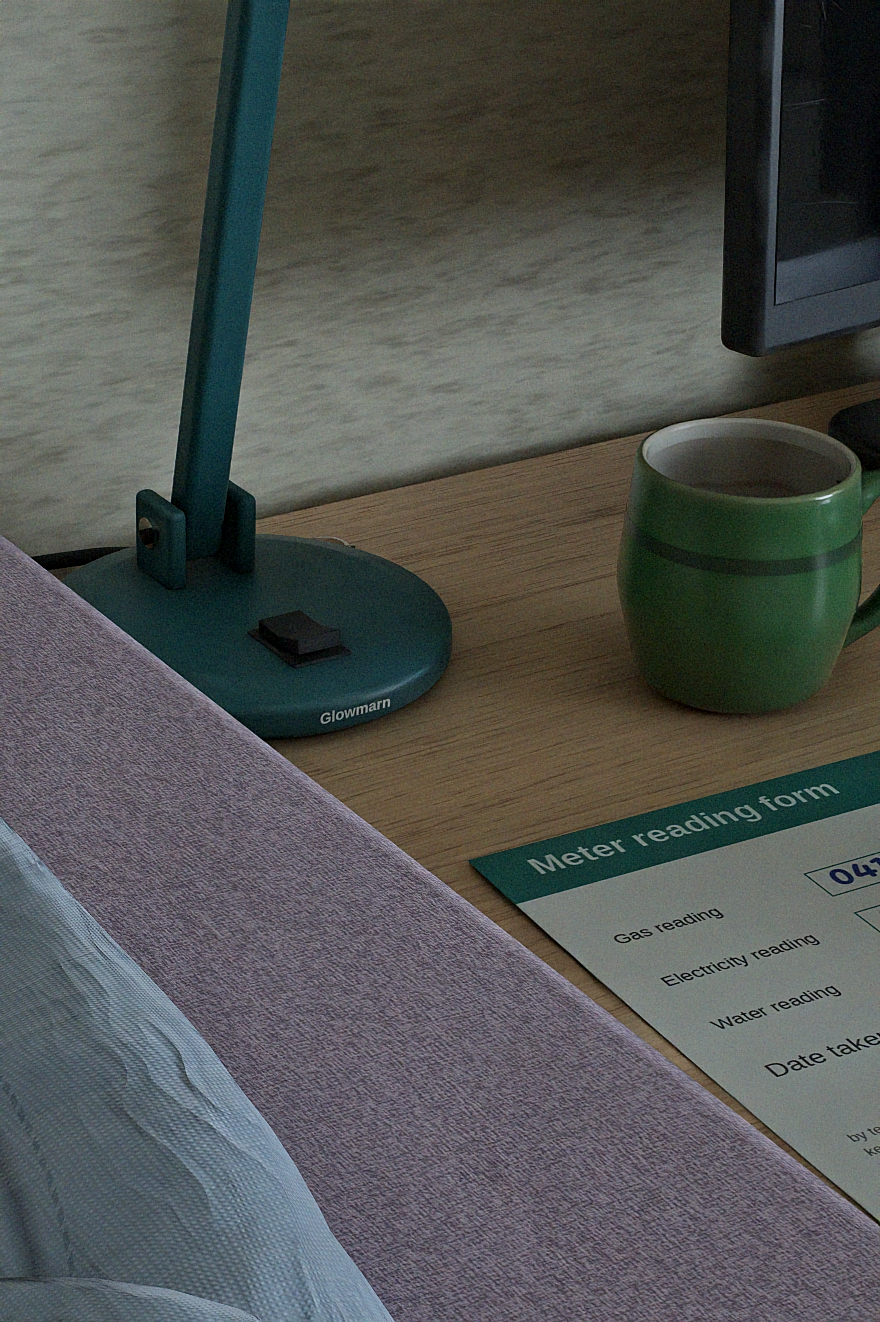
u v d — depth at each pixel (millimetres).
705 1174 593
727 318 1107
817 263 1104
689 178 1318
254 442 1242
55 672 783
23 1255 508
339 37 1188
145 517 1111
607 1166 594
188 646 1071
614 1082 621
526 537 1221
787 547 1042
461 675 1105
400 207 1237
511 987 652
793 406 1364
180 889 685
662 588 1058
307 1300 493
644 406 1355
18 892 615
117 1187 513
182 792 726
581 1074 623
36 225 1145
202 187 1180
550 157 1270
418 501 1251
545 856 981
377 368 1262
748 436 1106
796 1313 554
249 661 1062
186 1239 500
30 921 603
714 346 1365
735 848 991
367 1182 587
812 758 1055
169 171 1168
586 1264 566
